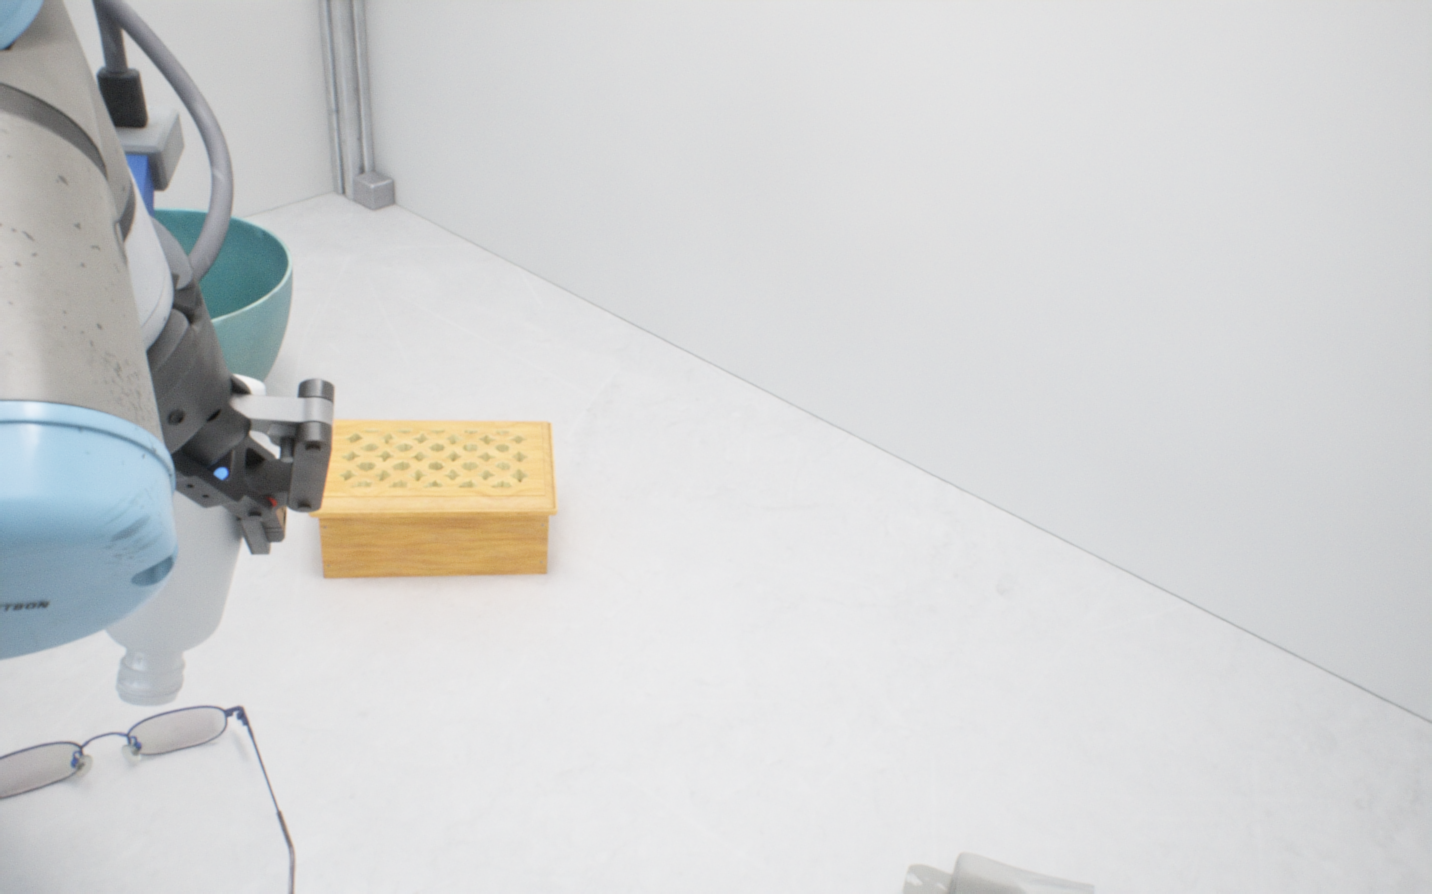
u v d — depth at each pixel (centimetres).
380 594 80.8
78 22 102.8
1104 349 85.0
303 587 80.7
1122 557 90.5
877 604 85.0
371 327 108.0
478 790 68.9
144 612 49.6
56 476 21.6
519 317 112.2
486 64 112.1
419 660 76.4
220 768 68.5
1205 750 77.2
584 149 108.5
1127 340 83.7
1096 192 81.1
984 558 90.3
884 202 91.4
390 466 81.5
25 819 64.9
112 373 23.7
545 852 66.1
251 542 49.5
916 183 89.1
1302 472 80.0
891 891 66.3
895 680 79.2
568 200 112.3
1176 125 76.4
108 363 23.7
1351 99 70.2
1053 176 82.5
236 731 70.7
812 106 92.1
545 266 117.7
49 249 23.9
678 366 108.1
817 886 66.1
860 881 66.6
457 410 99.0
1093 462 88.9
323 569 81.1
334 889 63.2
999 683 80.0
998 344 90.0
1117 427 86.7
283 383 99.6
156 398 36.5
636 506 91.1
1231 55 73.1
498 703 74.2
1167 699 80.4
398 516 78.9
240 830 65.4
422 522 80.0
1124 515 89.1
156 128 42.5
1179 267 79.7
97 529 22.0
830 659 80.1
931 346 93.7
